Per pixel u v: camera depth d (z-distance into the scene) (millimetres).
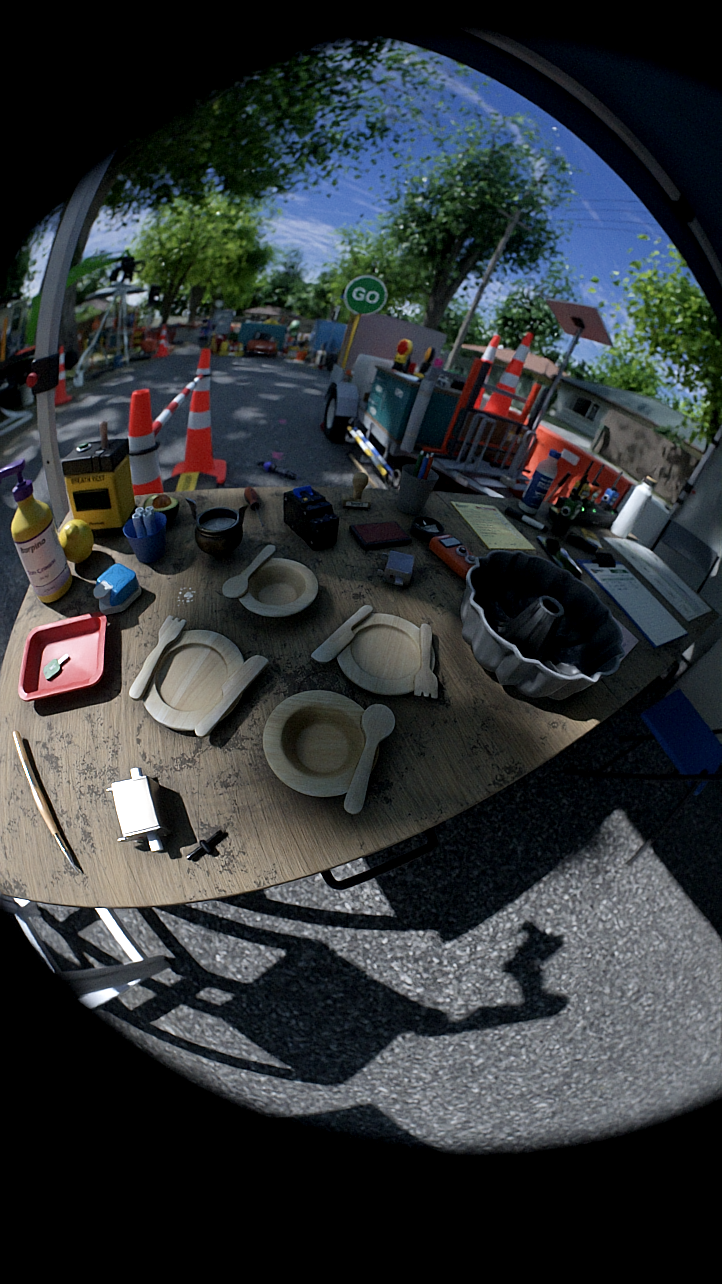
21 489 126
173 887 124
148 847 136
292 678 342
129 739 195
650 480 1077
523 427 2312
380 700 369
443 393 2069
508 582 589
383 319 3035
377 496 746
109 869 94
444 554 623
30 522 151
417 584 556
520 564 569
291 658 361
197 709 257
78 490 259
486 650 410
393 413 2153
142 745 200
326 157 3225
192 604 346
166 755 209
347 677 374
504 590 593
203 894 136
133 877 105
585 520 1126
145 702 223
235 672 298
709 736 977
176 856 147
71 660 195
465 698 416
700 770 834
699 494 1925
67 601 232
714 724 1443
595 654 519
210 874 153
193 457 1588
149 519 326
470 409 2032
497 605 573
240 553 449
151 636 285
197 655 299
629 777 937
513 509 934
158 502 385
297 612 383
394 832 258
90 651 219
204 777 217
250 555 455
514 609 582
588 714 466
